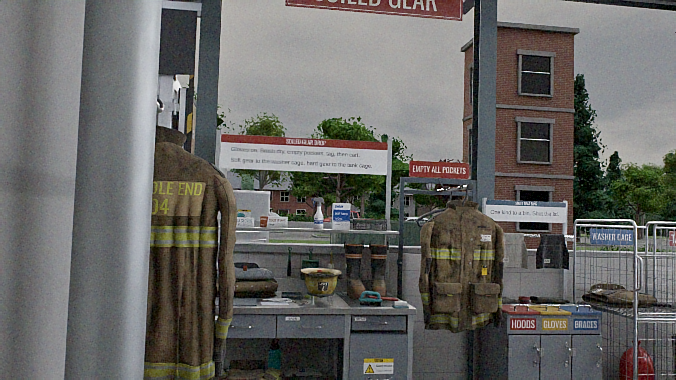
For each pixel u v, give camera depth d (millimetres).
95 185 150
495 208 4610
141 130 155
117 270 150
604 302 4426
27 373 159
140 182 155
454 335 4581
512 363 4057
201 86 4406
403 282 4540
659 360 4836
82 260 149
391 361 3685
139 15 156
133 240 153
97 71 151
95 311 148
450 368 4562
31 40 153
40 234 165
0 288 140
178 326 1934
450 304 3826
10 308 146
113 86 152
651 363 4492
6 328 145
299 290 4373
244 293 3963
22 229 152
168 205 1910
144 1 157
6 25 138
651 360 4525
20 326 153
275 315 3591
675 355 4652
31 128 155
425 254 3895
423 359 4533
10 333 147
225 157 4305
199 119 4391
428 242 3873
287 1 3668
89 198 150
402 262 4470
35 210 161
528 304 4425
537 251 4538
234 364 3933
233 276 2013
